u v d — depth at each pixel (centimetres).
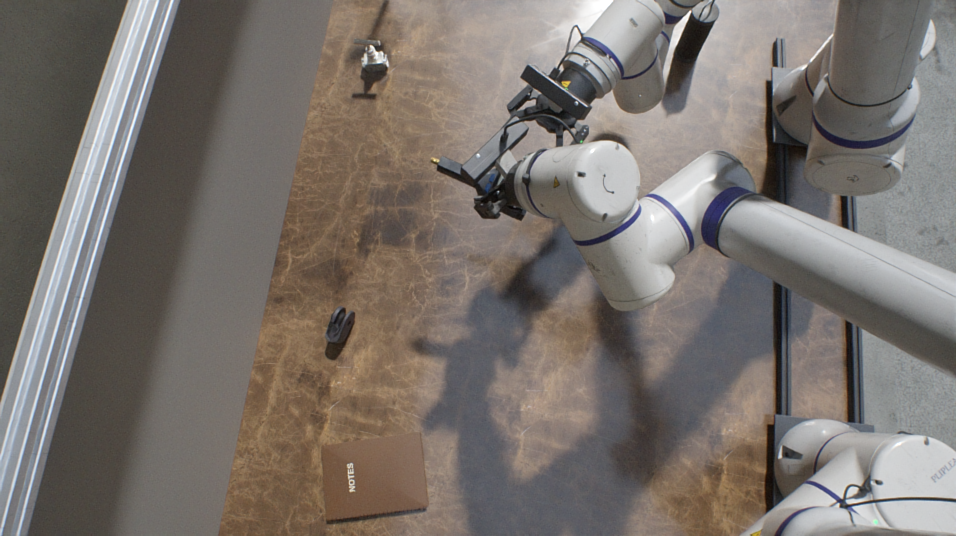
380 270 124.9
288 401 118.9
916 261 51.4
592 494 110.6
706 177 73.1
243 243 112.2
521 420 115.0
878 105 83.7
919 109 201.6
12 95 65.9
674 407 113.7
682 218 71.8
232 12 99.1
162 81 82.9
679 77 132.2
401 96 135.5
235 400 115.2
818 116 93.1
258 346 122.3
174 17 78.1
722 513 108.2
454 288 122.8
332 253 126.6
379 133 133.4
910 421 175.4
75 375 72.0
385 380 118.8
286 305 124.2
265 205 119.7
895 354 180.8
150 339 86.5
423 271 124.2
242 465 116.2
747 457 110.4
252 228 115.2
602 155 65.8
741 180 72.8
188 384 97.9
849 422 108.4
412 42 139.1
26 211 69.6
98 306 74.9
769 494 108.5
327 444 116.2
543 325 119.6
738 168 72.9
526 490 111.6
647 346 117.1
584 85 92.5
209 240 100.0
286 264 126.6
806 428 105.2
